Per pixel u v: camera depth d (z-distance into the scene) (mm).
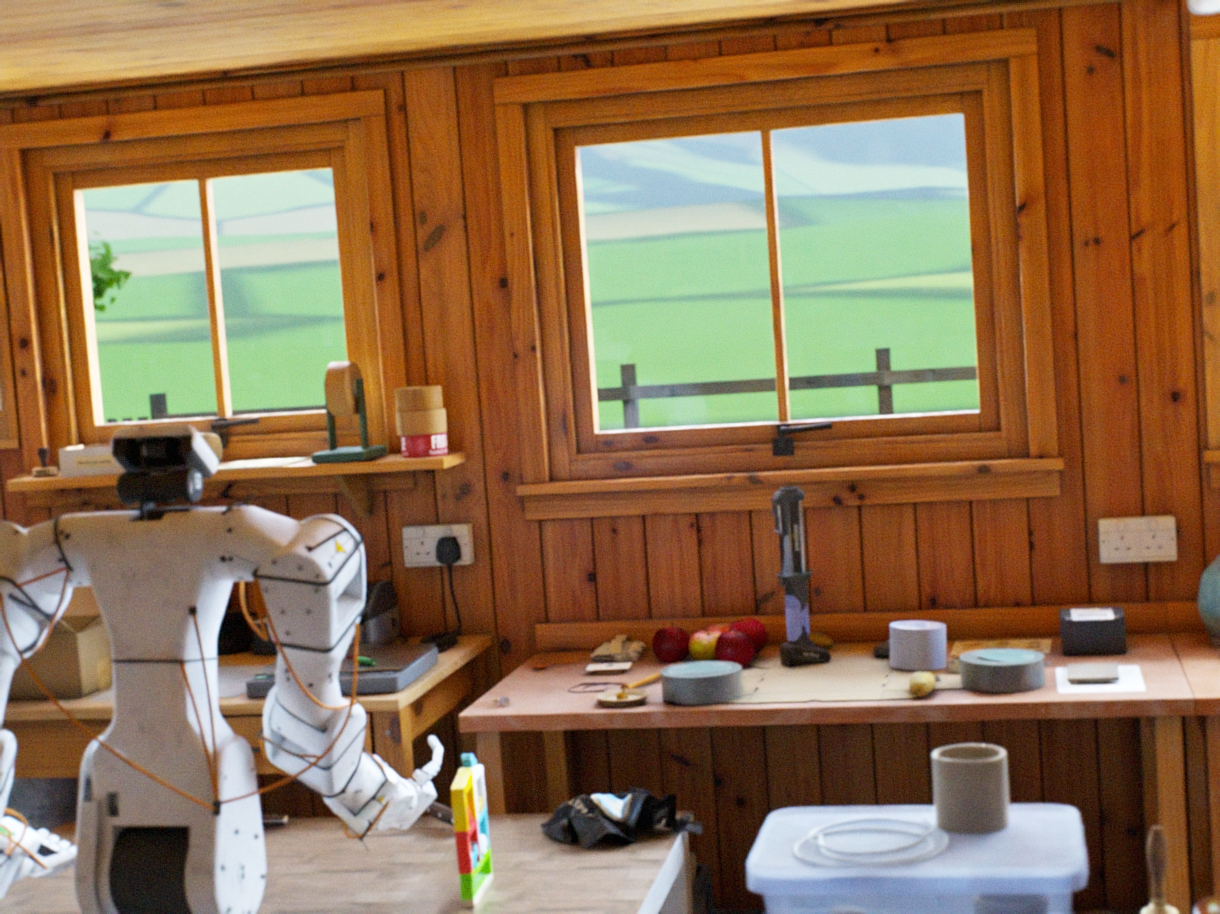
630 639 4111
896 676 3629
